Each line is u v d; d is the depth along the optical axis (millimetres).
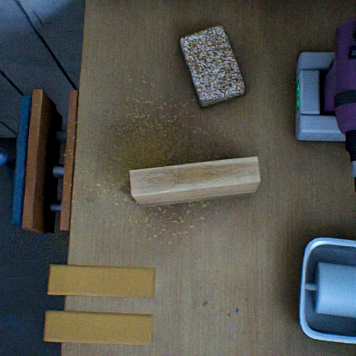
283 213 787
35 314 1670
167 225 791
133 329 771
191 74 799
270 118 809
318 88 766
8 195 1729
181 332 768
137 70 829
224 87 790
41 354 1652
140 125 815
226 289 774
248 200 792
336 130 756
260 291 772
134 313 774
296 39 826
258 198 792
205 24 835
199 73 795
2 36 1033
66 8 919
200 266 780
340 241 735
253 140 805
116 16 843
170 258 784
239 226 787
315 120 759
